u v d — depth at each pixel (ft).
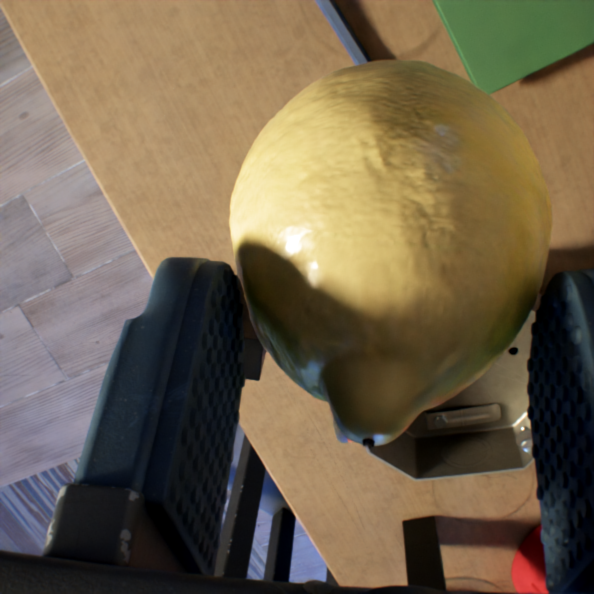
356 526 1.449
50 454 5.044
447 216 0.343
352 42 1.017
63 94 1.102
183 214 1.178
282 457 1.383
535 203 0.379
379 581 1.517
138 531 0.270
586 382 0.312
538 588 1.376
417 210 0.343
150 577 0.234
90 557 0.256
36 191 4.158
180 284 0.352
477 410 1.202
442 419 1.206
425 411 1.226
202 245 1.200
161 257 1.215
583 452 0.309
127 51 1.066
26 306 4.511
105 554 0.257
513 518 1.412
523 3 0.952
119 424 0.299
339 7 1.017
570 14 0.952
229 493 5.061
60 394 4.796
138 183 1.160
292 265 0.365
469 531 1.435
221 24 1.040
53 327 4.564
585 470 0.304
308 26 1.033
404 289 0.341
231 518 2.201
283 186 0.372
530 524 1.417
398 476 1.383
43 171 4.099
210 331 0.351
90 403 4.808
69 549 0.258
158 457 0.290
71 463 5.056
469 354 0.365
